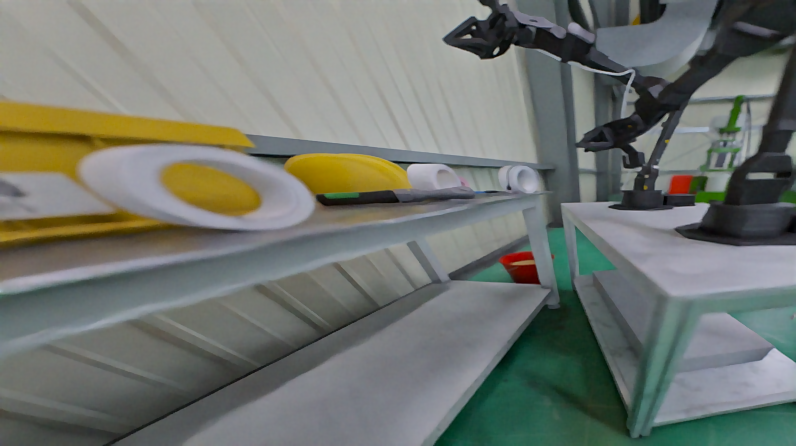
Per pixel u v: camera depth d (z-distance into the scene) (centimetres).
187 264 19.6
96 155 19.4
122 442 47.1
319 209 42.0
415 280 131.7
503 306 94.4
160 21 58.0
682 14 284.7
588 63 58.5
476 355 68.7
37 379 50.1
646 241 42.9
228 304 72.6
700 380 63.6
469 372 62.7
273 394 57.1
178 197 26.6
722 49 35.7
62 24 48.7
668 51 307.5
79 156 21.7
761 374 65.3
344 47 92.2
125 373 58.8
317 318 92.4
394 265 121.1
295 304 85.9
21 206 19.3
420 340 75.4
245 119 71.7
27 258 16.9
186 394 67.4
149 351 61.5
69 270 14.5
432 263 109.2
